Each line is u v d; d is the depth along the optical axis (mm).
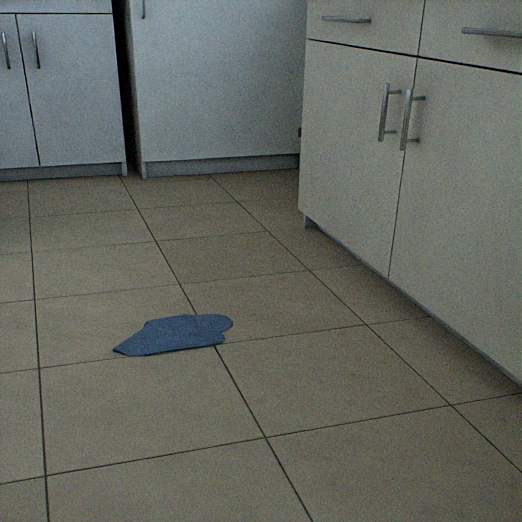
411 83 1313
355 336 1407
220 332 1411
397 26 1330
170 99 2417
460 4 1130
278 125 2587
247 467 1013
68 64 2327
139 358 1313
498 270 1142
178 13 2278
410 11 1278
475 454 1048
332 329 1438
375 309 1529
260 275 1708
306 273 1721
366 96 1498
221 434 1088
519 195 1062
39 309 1509
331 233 1806
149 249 1869
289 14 2387
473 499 954
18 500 942
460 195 1214
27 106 2357
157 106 2416
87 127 2454
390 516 922
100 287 1625
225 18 2330
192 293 1599
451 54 1175
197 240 1943
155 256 1820
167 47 2323
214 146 2555
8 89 2311
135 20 2249
